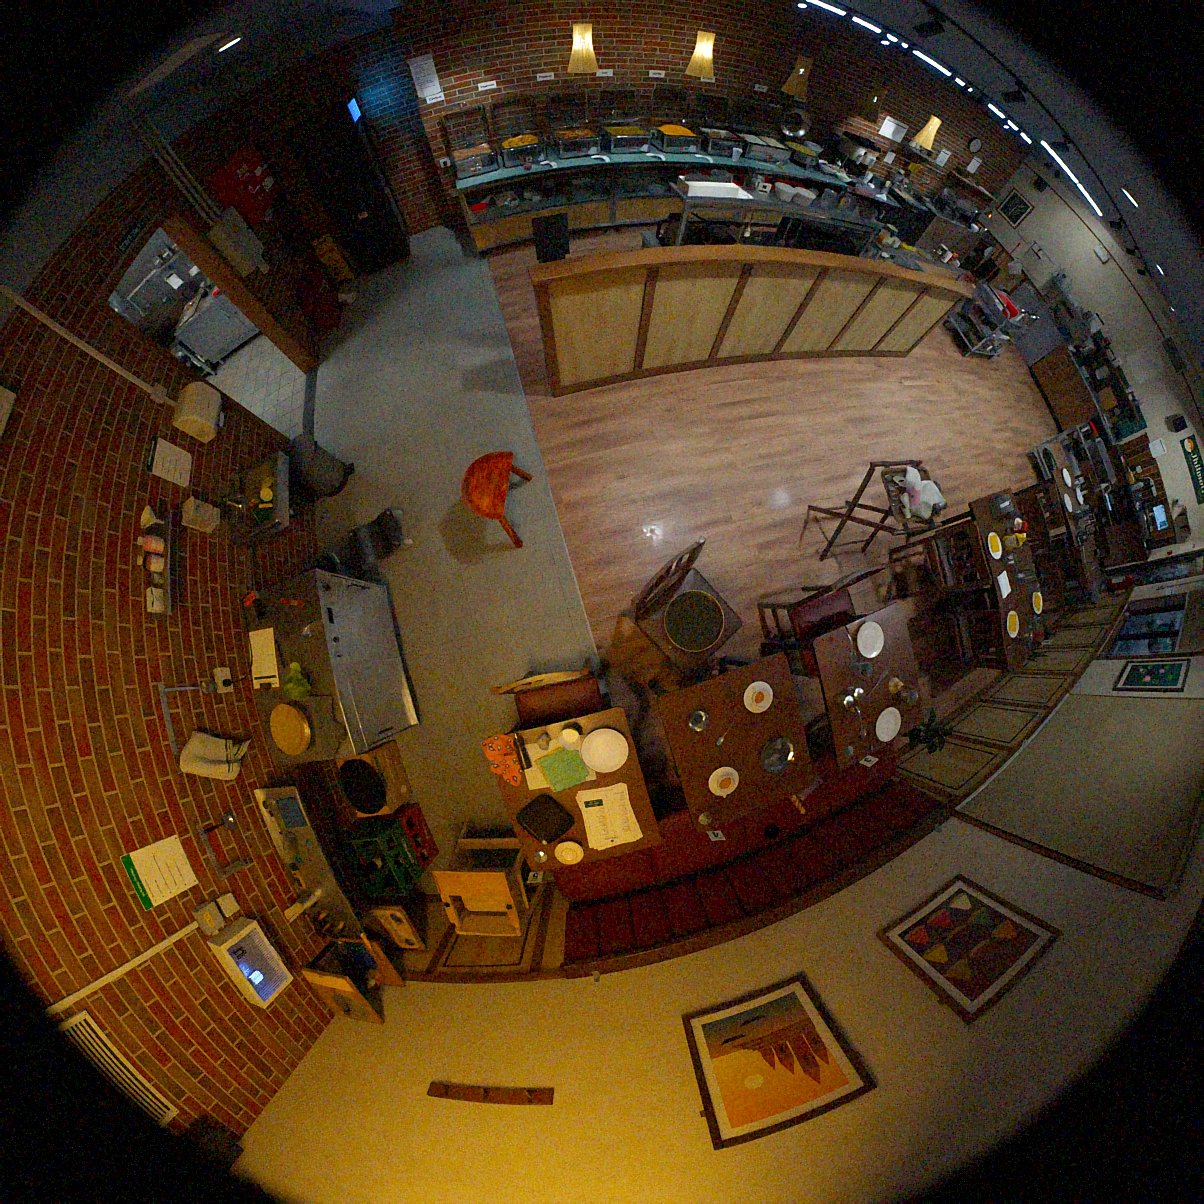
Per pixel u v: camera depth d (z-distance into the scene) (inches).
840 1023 21.57
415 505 96.59
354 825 72.07
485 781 87.27
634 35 35.13
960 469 100.04
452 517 96.11
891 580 94.33
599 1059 27.08
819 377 103.18
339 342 105.51
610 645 92.00
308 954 37.27
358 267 111.83
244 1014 16.15
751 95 58.31
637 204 100.09
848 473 98.56
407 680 90.50
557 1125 14.75
